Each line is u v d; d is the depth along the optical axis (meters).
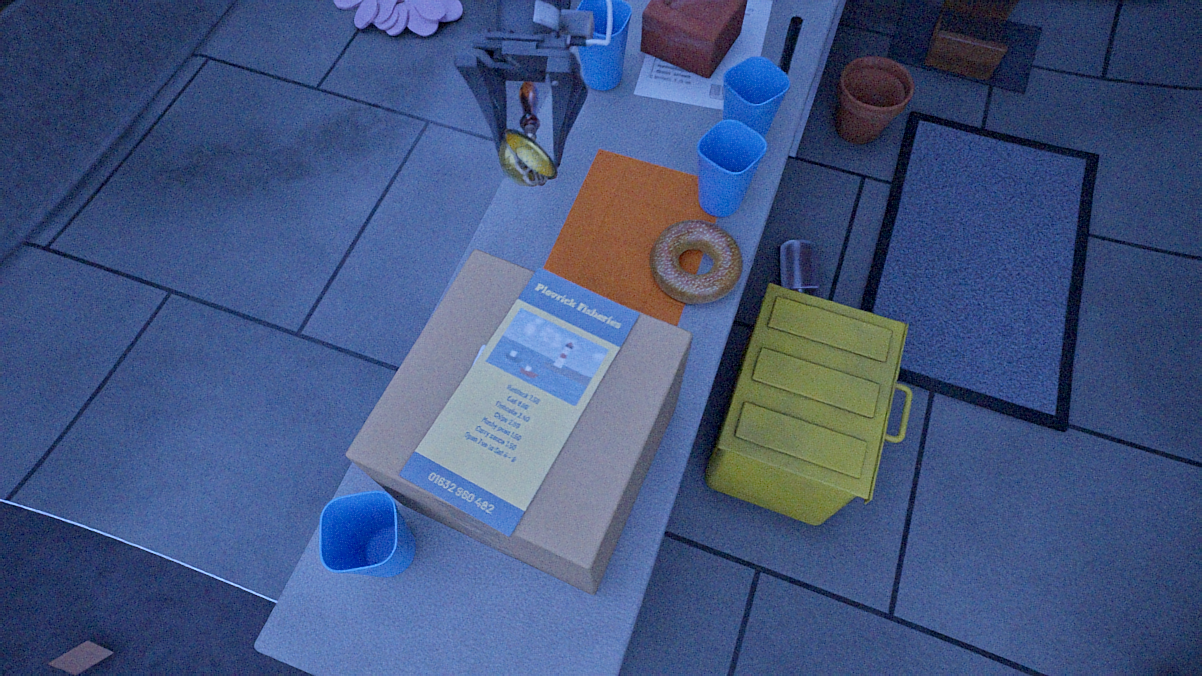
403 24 1.813
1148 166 1.613
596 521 0.538
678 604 1.237
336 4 1.884
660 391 0.582
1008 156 1.623
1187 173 1.602
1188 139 1.640
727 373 1.420
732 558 1.268
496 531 0.567
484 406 0.578
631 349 0.599
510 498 0.545
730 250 0.799
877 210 1.580
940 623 1.218
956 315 1.454
